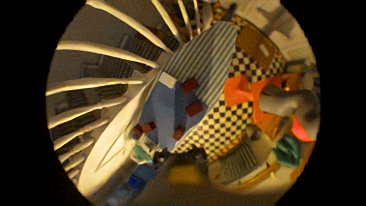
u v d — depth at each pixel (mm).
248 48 903
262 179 402
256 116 489
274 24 397
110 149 409
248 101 1095
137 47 672
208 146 1443
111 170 590
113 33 540
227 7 745
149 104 495
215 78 372
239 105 1148
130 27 662
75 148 126
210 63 362
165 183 59
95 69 529
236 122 1215
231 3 618
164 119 491
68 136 94
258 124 873
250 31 804
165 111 477
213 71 367
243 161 834
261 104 438
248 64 974
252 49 886
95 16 211
